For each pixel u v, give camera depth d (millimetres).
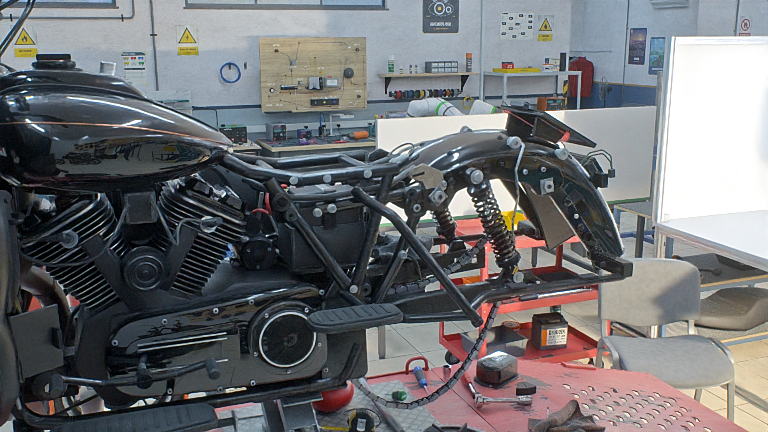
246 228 1890
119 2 6784
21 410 1594
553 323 4251
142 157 1552
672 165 4037
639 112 4782
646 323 3640
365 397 2335
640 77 12603
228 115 7338
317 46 7257
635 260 3629
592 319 5109
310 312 1741
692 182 4105
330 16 7494
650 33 12292
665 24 11959
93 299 1700
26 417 1603
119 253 1683
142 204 1631
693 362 3306
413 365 4410
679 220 4079
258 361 1720
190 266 1780
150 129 1552
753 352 4557
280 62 7161
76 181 1505
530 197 2272
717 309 4727
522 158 1933
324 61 7312
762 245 3579
